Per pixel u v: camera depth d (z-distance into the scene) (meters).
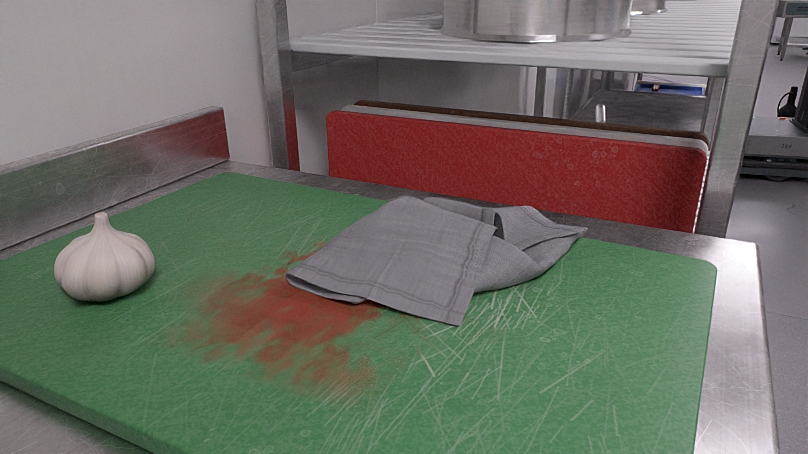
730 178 0.528
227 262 0.428
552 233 0.442
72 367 0.319
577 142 0.660
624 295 0.381
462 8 0.717
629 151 0.640
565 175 0.680
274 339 0.340
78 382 0.308
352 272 0.384
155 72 0.606
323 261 0.394
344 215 0.505
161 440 0.271
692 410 0.285
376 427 0.275
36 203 0.495
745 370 0.331
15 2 0.477
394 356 0.325
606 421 0.278
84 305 0.376
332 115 0.787
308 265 0.392
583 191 0.677
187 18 0.631
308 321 0.356
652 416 0.281
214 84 0.681
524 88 1.853
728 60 0.544
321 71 0.864
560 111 2.386
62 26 0.513
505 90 1.680
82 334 0.347
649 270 0.412
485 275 0.377
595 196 0.673
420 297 0.365
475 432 0.272
